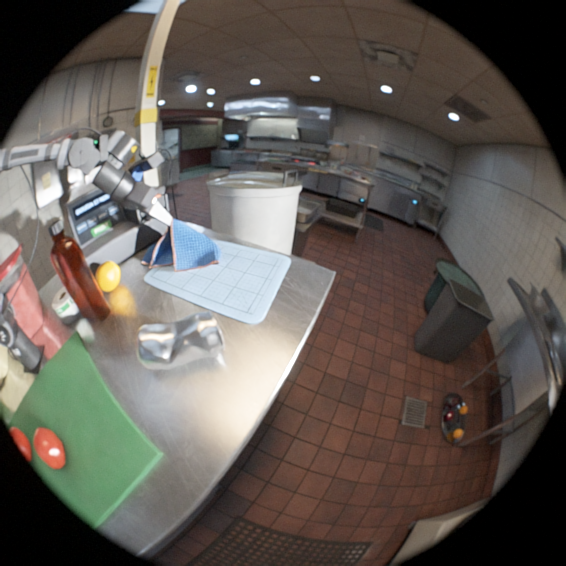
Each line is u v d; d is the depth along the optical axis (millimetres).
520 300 481
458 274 1420
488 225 1504
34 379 99
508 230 1000
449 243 2925
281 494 537
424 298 1801
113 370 206
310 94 2923
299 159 4080
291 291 388
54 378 129
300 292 388
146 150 465
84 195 319
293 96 3044
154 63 234
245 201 573
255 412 207
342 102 3049
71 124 506
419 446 648
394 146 3360
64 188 766
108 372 200
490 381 828
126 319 287
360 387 1065
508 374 594
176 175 4569
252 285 388
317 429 858
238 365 258
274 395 232
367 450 719
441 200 3399
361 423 867
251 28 601
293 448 767
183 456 143
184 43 652
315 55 1138
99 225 375
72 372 159
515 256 868
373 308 1643
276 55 1241
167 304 330
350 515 374
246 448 751
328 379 1118
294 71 1756
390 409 915
